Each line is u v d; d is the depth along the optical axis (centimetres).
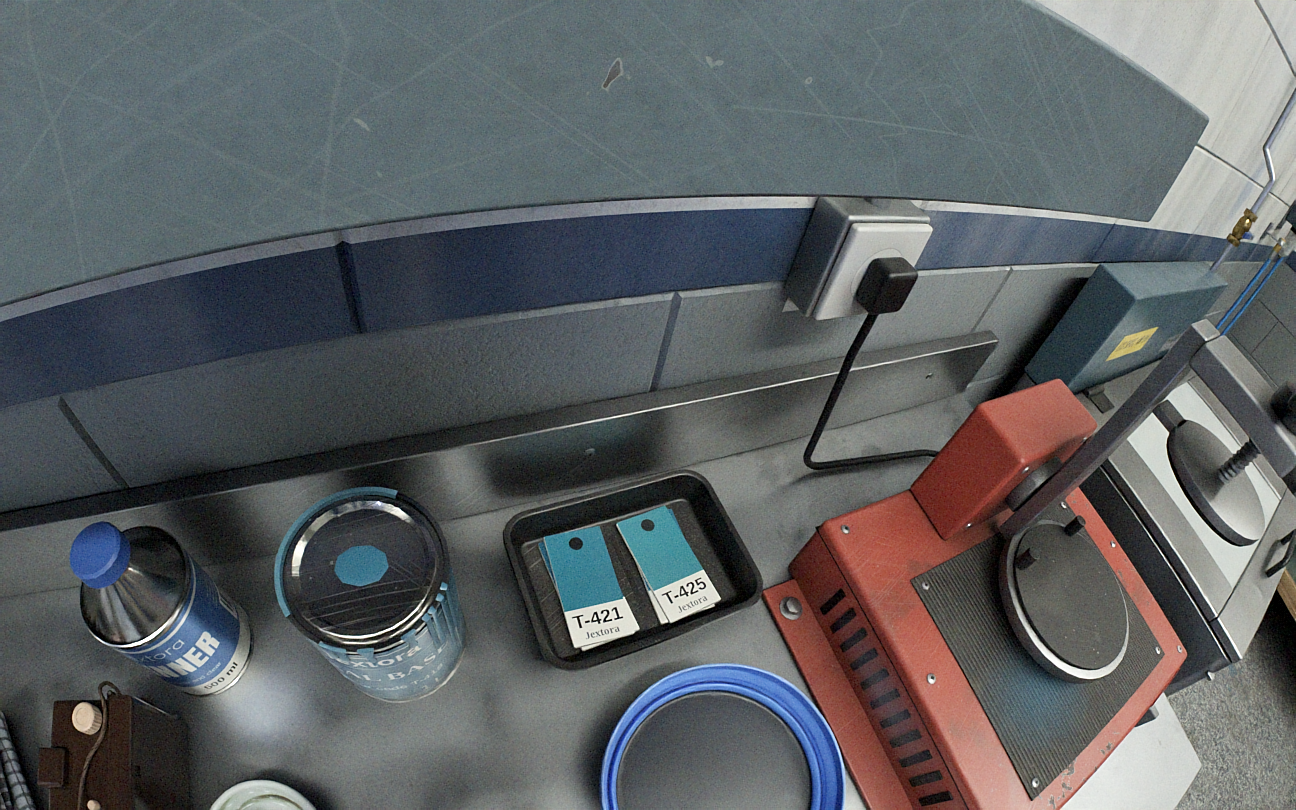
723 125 7.0
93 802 21.2
